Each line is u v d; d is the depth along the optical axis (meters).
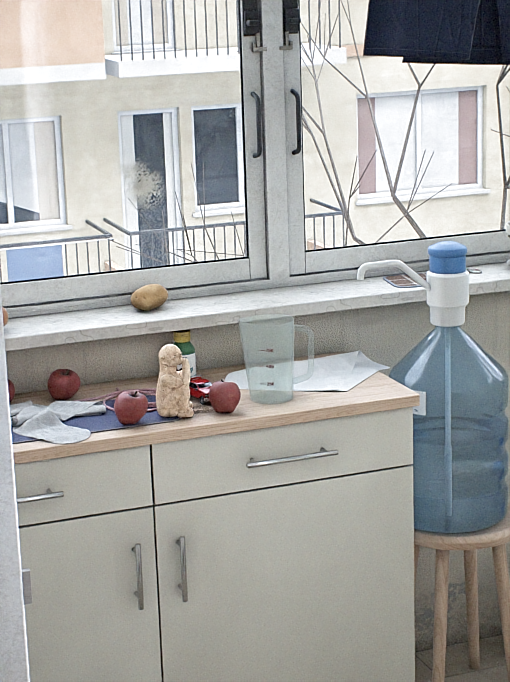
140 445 3.171
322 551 3.383
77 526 3.173
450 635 4.024
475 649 3.872
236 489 3.279
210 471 3.249
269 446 3.283
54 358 3.493
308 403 3.332
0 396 1.736
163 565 3.259
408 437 3.395
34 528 3.142
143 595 3.220
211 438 3.233
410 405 3.368
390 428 3.375
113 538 3.206
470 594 3.818
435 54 3.496
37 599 3.177
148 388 3.443
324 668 3.449
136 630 3.270
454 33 3.500
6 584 1.788
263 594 3.356
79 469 3.147
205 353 3.617
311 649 3.427
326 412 3.301
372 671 3.494
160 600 3.274
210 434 3.219
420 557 3.941
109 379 3.549
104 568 3.214
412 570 3.473
